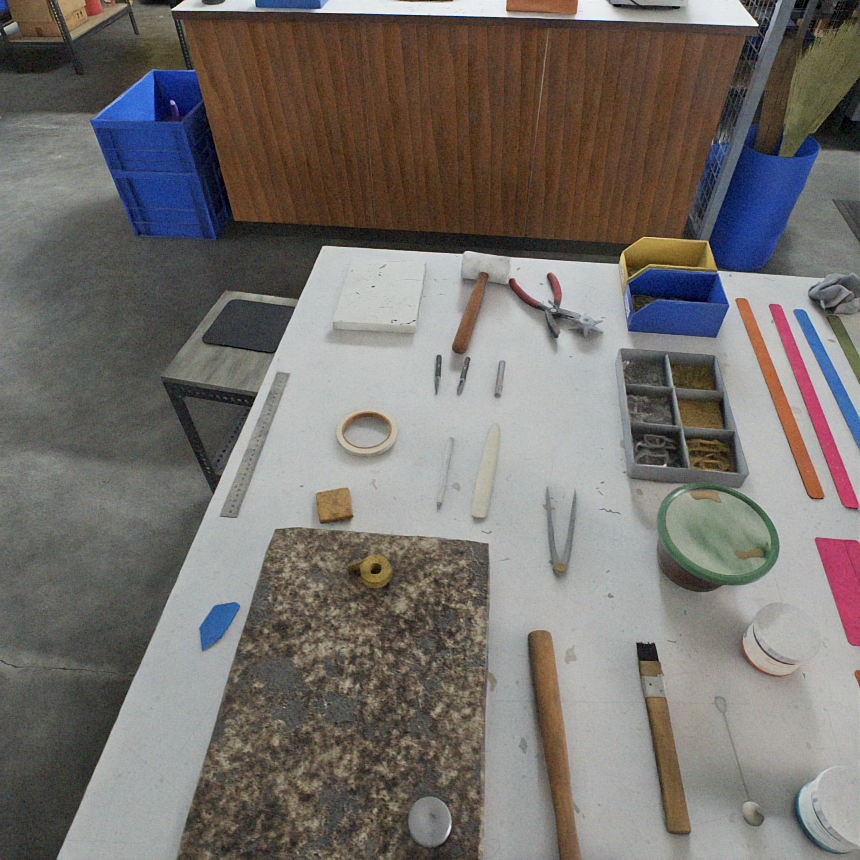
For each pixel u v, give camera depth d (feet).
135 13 17.711
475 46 6.998
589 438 3.268
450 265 4.365
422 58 7.161
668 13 6.723
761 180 7.653
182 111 9.751
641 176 7.860
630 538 2.855
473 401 3.460
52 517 5.952
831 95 6.715
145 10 17.906
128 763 2.234
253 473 3.131
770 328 3.870
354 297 4.013
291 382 3.577
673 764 2.175
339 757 2.110
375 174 8.295
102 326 7.929
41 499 6.097
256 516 2.956
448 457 3.158
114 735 2.298
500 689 2.403
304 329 3.901
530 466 3.145
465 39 6.957
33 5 13.458
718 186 7.696
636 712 2.339
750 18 6.599
